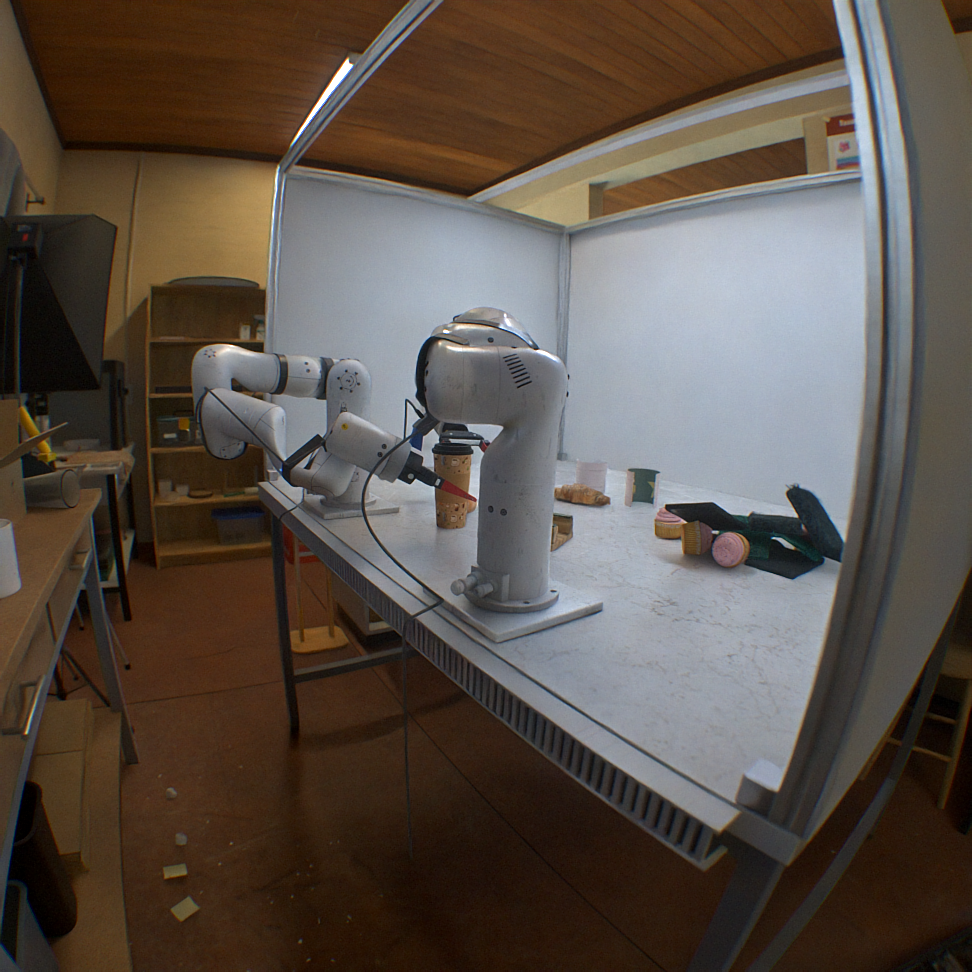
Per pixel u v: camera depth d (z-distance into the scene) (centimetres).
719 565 86.1
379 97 246.4
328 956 80.8
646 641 59.0
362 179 147.6
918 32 23.8
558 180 316.4
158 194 281.3
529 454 62.3
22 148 168.3
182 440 303.7
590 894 101.2
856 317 113.3
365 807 129.2
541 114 263.8
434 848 116.1
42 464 103.4
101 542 236.9
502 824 125.8
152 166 274.8
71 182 248.3
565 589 71.9
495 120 274.8
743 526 90.9
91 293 149.4
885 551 24.3
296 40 185.9
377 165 345.3
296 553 214.0
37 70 156.0
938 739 138.1
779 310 131.6
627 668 52.9
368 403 113.5
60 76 170.6
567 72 216.5
